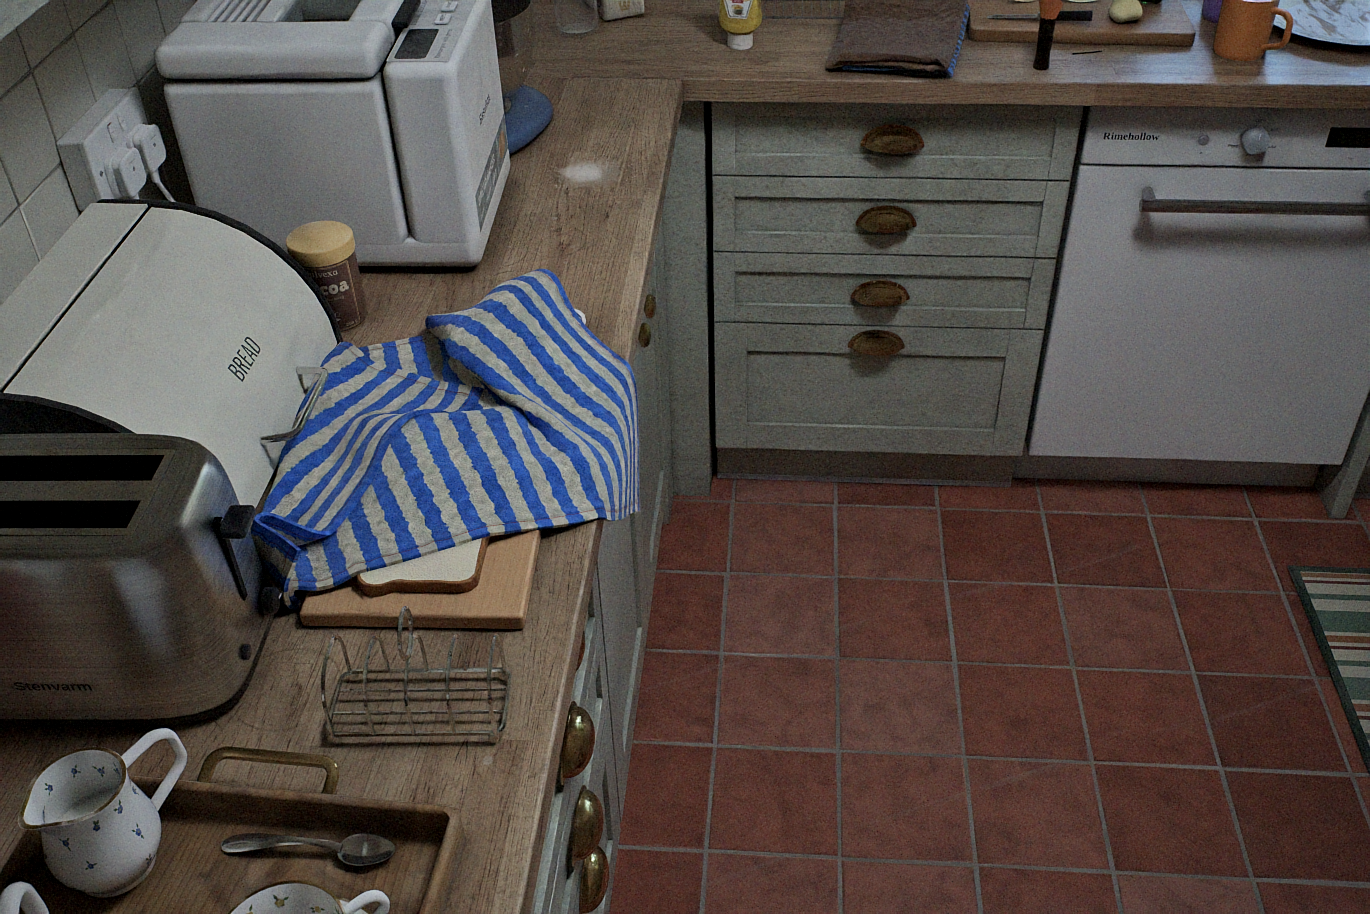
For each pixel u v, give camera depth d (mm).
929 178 2229
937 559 2552
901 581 2508
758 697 2295
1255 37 2078
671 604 2474
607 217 1757
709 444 2624
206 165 1566
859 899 1988
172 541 1009
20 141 1374
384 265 1648
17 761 1079
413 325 1565
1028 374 2458
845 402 2539
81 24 1485
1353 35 2154
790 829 2087
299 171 1566
